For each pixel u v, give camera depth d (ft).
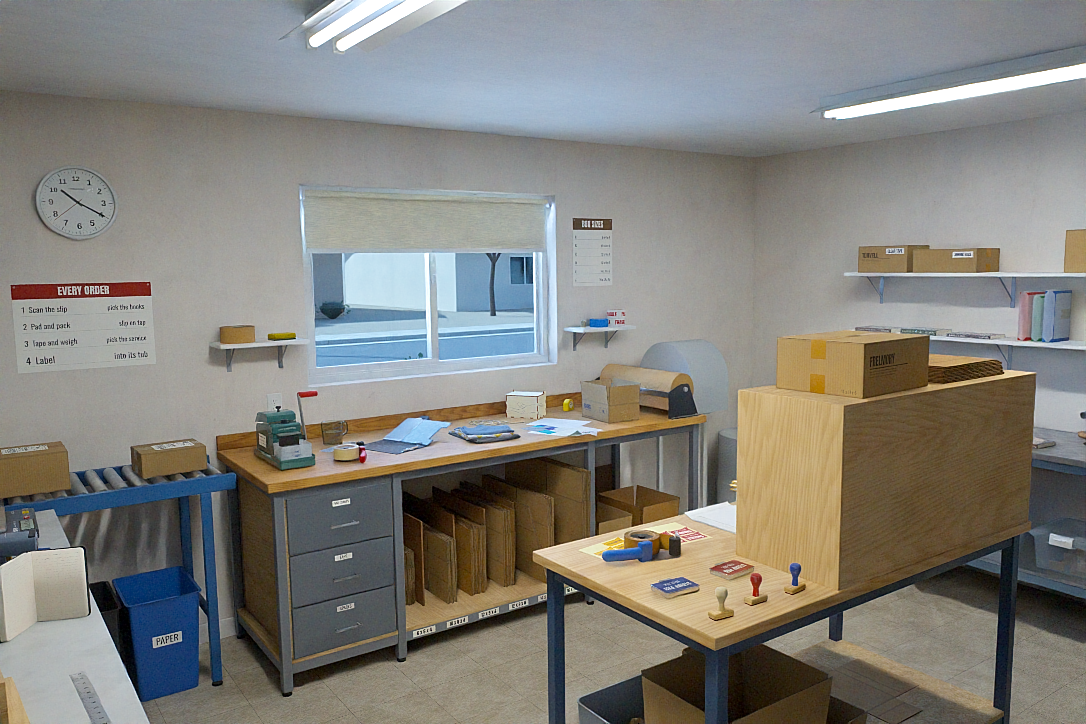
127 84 10.699
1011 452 8.940
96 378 11.846
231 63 9.674
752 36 8.806
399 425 13.712
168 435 12.457
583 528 13.840
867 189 16.795
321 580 11.427
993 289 14.925
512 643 12.820
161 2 7.429
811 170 17.836
